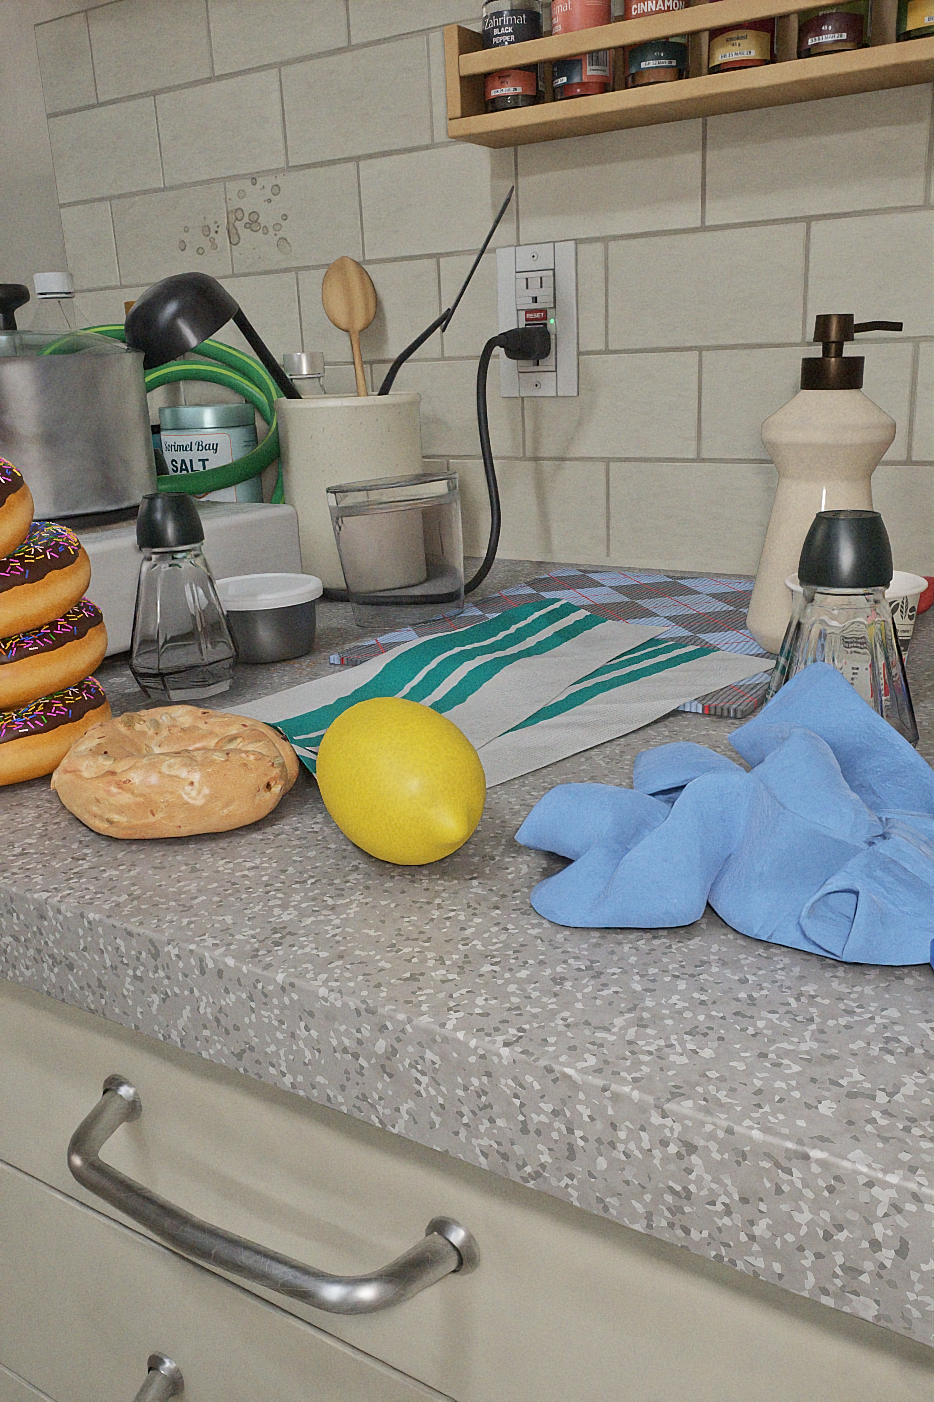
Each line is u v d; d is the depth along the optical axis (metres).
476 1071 0.290
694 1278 0.322
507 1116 0.288
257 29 0.952
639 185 0.818
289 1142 0.406
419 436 0.863
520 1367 0.372
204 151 1.017
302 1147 0.403
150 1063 0.439
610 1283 0.340
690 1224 0.266
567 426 0.900
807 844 0.316
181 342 0.739
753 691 0.550
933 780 0.364
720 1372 0.327
